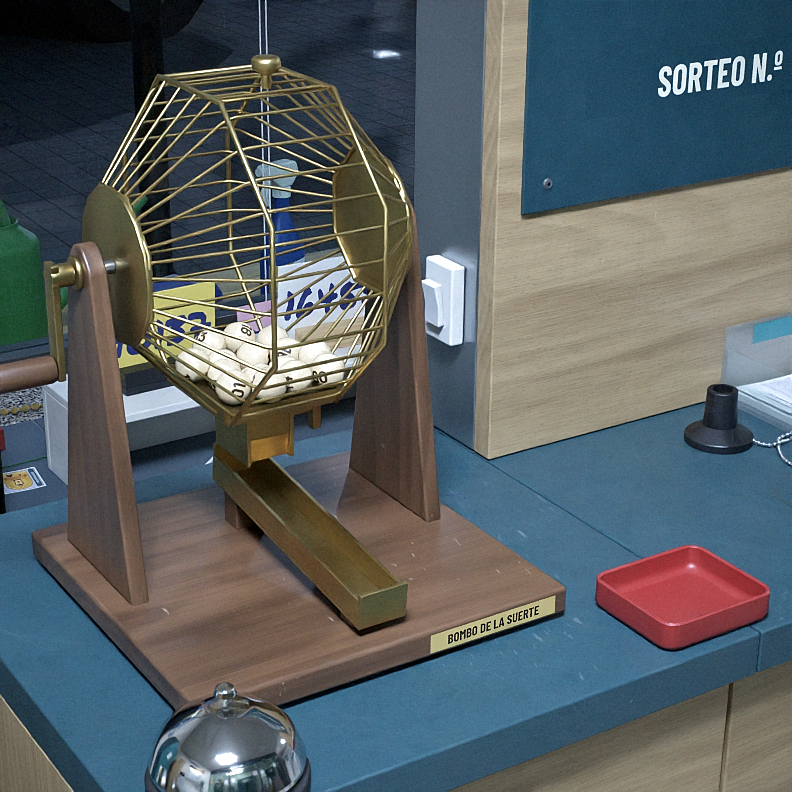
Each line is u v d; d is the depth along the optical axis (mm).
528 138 1157
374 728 922
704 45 1214
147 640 963
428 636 976
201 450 2356
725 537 1133
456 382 1257
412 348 1073
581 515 1161
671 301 1288
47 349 2571
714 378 1342
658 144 1222
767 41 1246
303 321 2348
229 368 1025
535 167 1168
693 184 1260
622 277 1252
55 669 975
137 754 898
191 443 2378
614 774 1021
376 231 1054
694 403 1339
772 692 1078
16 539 1122
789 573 1087
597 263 1234
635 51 1182
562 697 952
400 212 1026
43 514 1156
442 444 1268
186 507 1119
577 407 1272
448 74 1184
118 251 962
